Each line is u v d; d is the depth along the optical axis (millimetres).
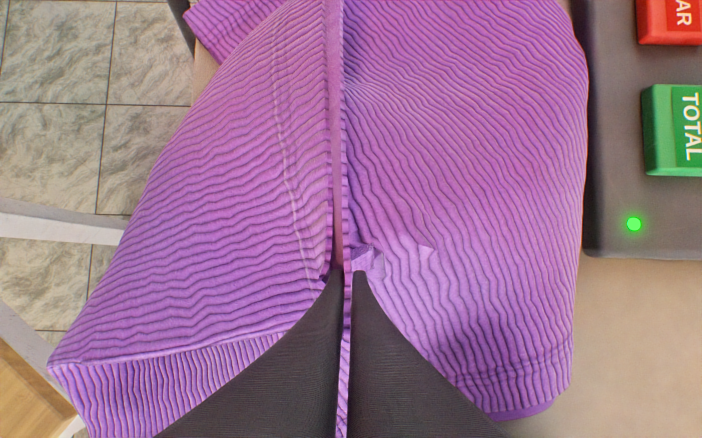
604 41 179
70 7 1190
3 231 462
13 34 1181
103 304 155
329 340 75
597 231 172
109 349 145
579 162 162
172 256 145
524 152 152
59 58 1172
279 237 128
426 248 125
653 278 185
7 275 1100
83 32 1181
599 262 186
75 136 1144
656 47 179
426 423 56
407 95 171
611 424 178
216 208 141
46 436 272
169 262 145
